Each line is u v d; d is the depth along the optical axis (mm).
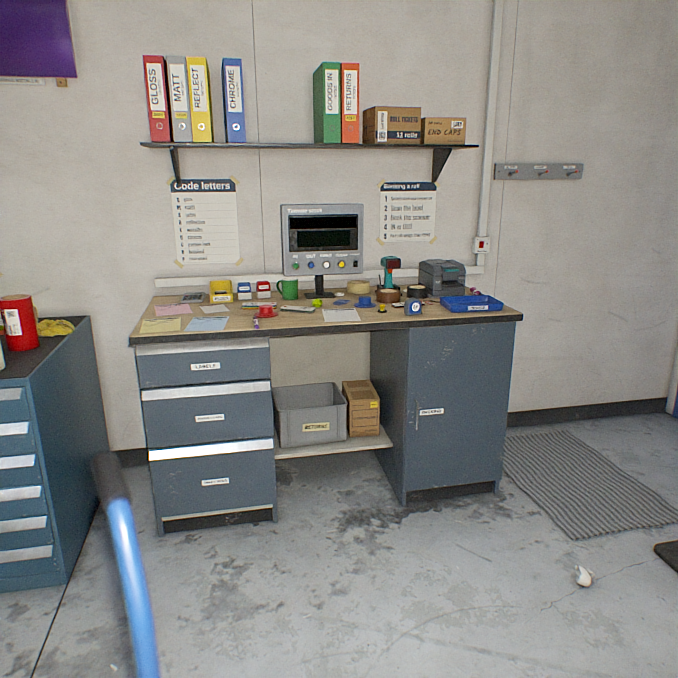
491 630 1835
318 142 2455
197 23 2351
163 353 2032
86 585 2042
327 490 2647
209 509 2297
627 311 3234
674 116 2932
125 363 2713
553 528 2359
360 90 2567
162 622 1872
